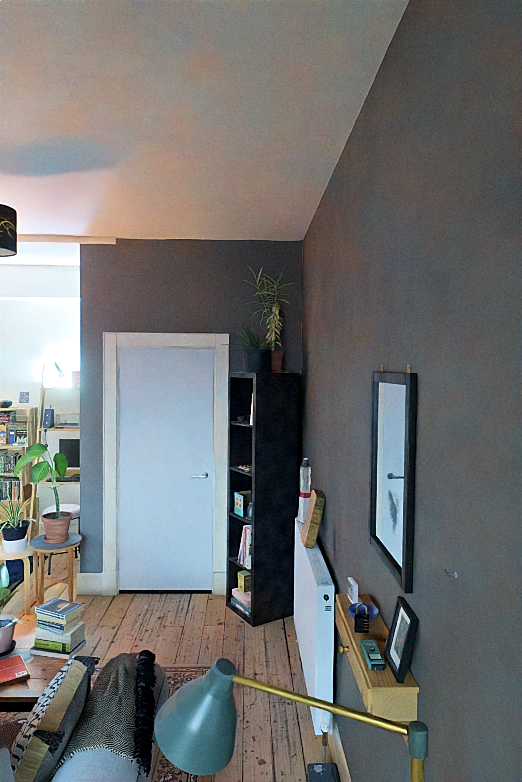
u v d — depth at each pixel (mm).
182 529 4275
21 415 5518
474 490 1020
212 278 4202
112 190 3040
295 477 3896
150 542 4273
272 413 3765
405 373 1398
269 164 2653
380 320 1748
